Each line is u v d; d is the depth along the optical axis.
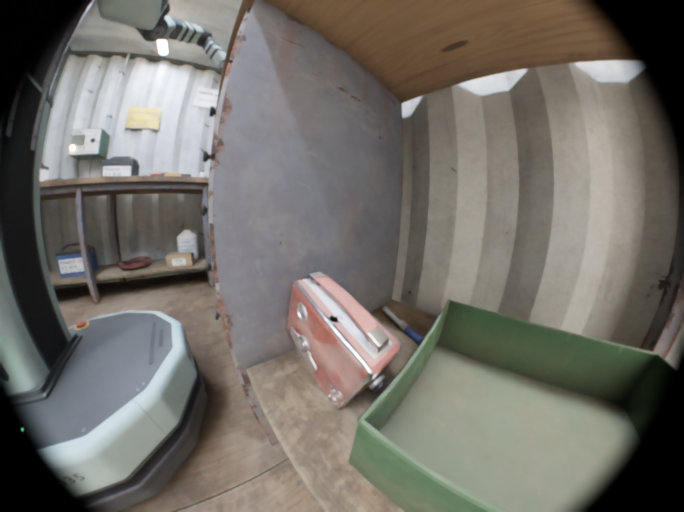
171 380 0.199
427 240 0.388
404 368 0.121
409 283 0.456
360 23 0.154
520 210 0.240
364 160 0.303
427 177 0.370
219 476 0.153
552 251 0.183
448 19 0.112
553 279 0.182
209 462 0.174
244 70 0.134
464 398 0.148
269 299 0.220
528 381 0.136
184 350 0.276
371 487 0.072
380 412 0.101
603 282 0.114
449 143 0.310
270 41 0.137
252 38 0.122
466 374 0.186
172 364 0.224
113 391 0.111
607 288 0.106
